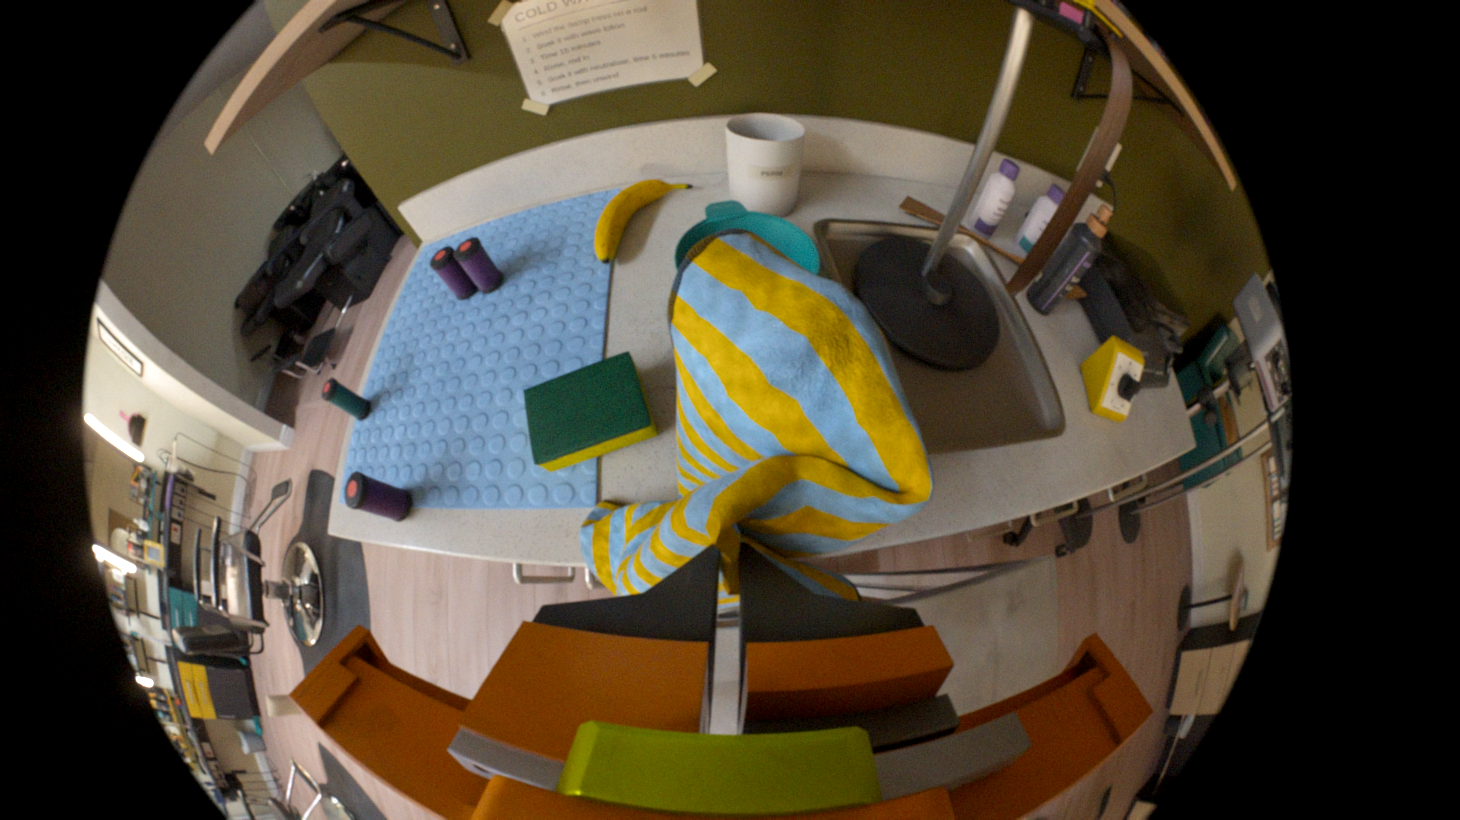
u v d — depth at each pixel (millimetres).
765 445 120
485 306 393
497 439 321
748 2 221
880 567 1013
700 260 121
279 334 1878
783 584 84
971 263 349
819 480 113
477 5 176
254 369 1614
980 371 295
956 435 275
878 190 418
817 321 98
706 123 378
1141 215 270
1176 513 713
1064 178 321
